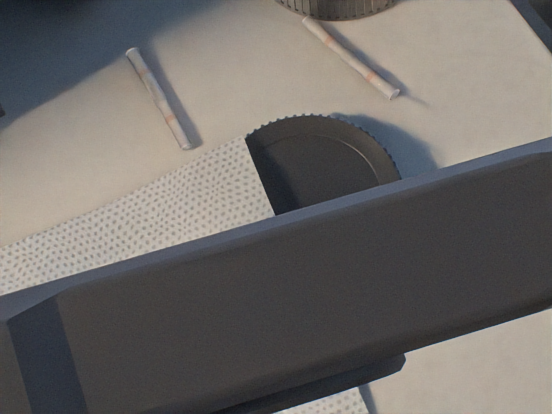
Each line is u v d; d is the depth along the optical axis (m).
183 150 0.477
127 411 0.103
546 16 0.549
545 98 0.477
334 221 0.106
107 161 0.479
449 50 0.486
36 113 0.488
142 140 0.481
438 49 0.487
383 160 0.459
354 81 0.484
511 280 0.106
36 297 0.103
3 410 0.101
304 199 0.457
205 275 0.104
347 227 0.106
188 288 0.104
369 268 0.106
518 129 0.473
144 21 0.499
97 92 0.489
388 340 0.105
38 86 0.492
